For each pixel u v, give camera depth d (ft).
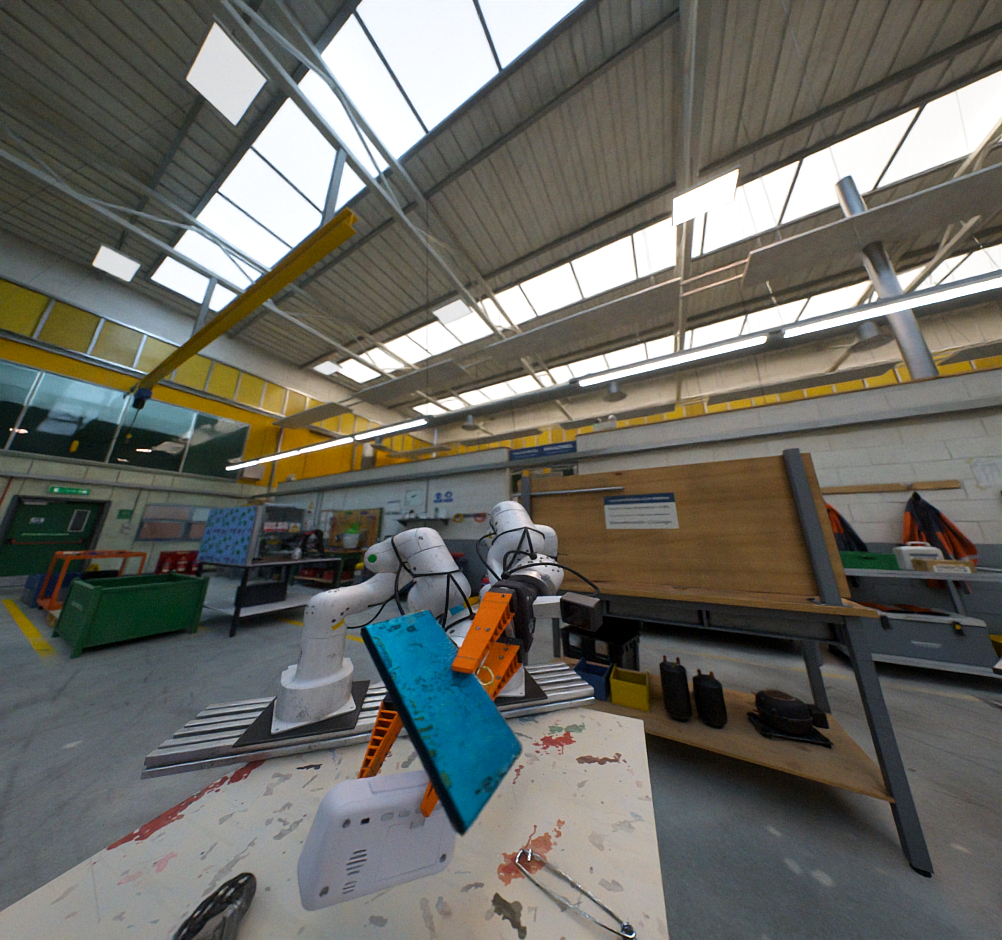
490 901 0.981
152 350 22.774
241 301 13.295
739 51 11.336
